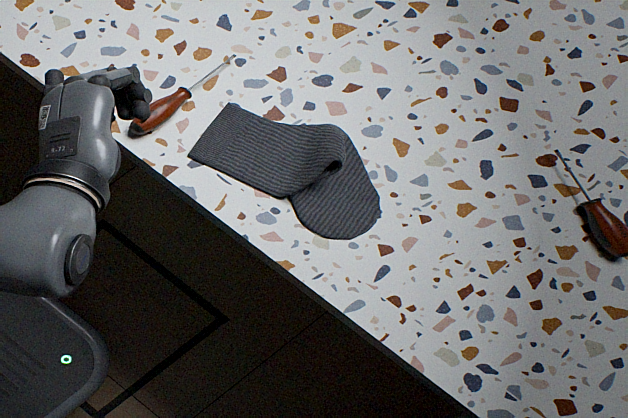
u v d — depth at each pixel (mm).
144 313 1371
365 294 603
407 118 633
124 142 627
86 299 1375
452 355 593
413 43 647
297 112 634
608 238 593
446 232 613
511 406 586
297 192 599
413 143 629
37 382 1100
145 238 1399
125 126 630
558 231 614
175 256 1393
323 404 1340
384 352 650
